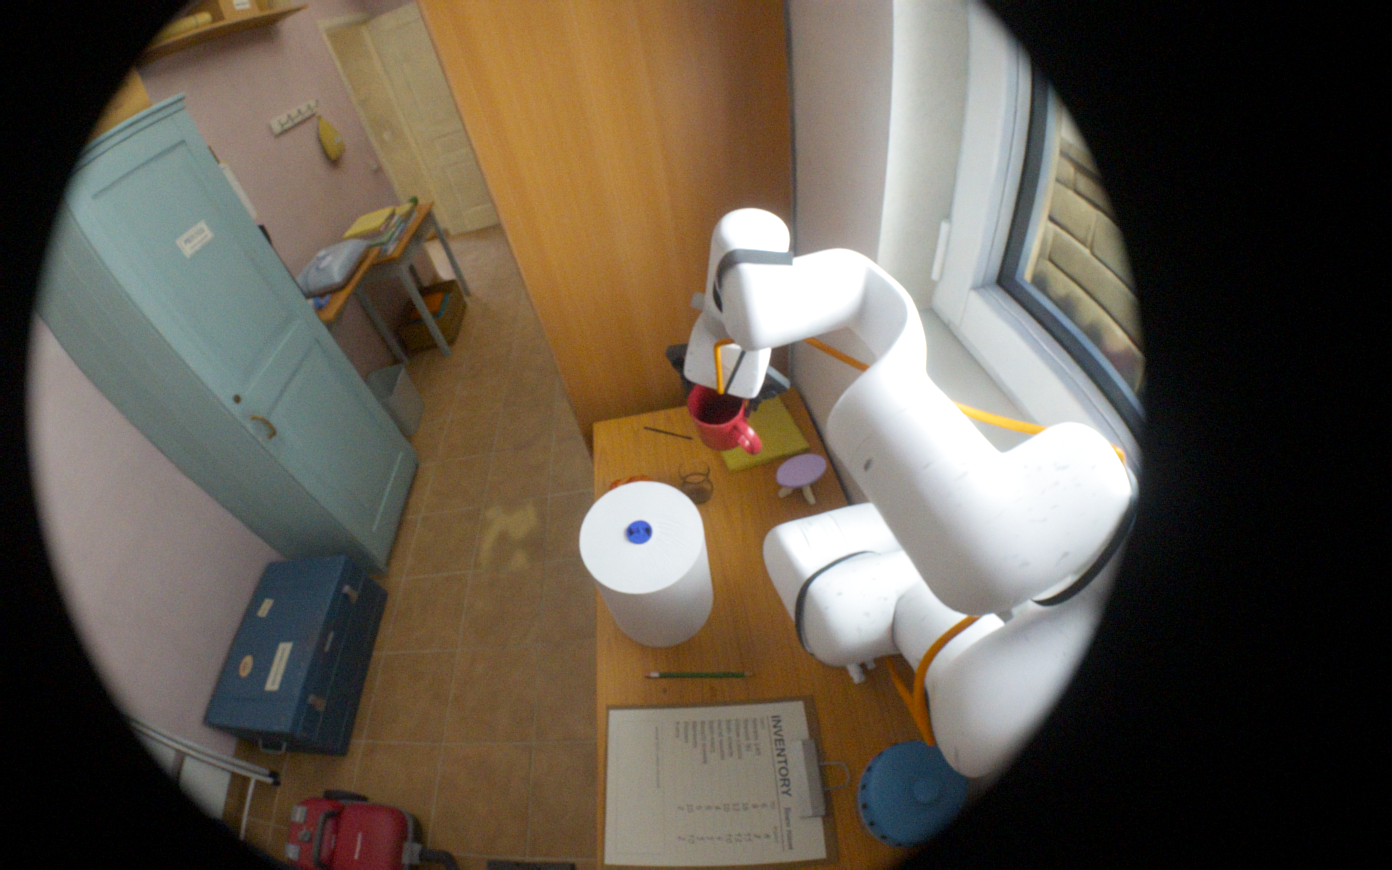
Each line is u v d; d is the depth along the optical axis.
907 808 0.452
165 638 1.481
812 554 0.534
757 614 0.795
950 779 0.457
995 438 0.495
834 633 0.429
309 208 2.722
